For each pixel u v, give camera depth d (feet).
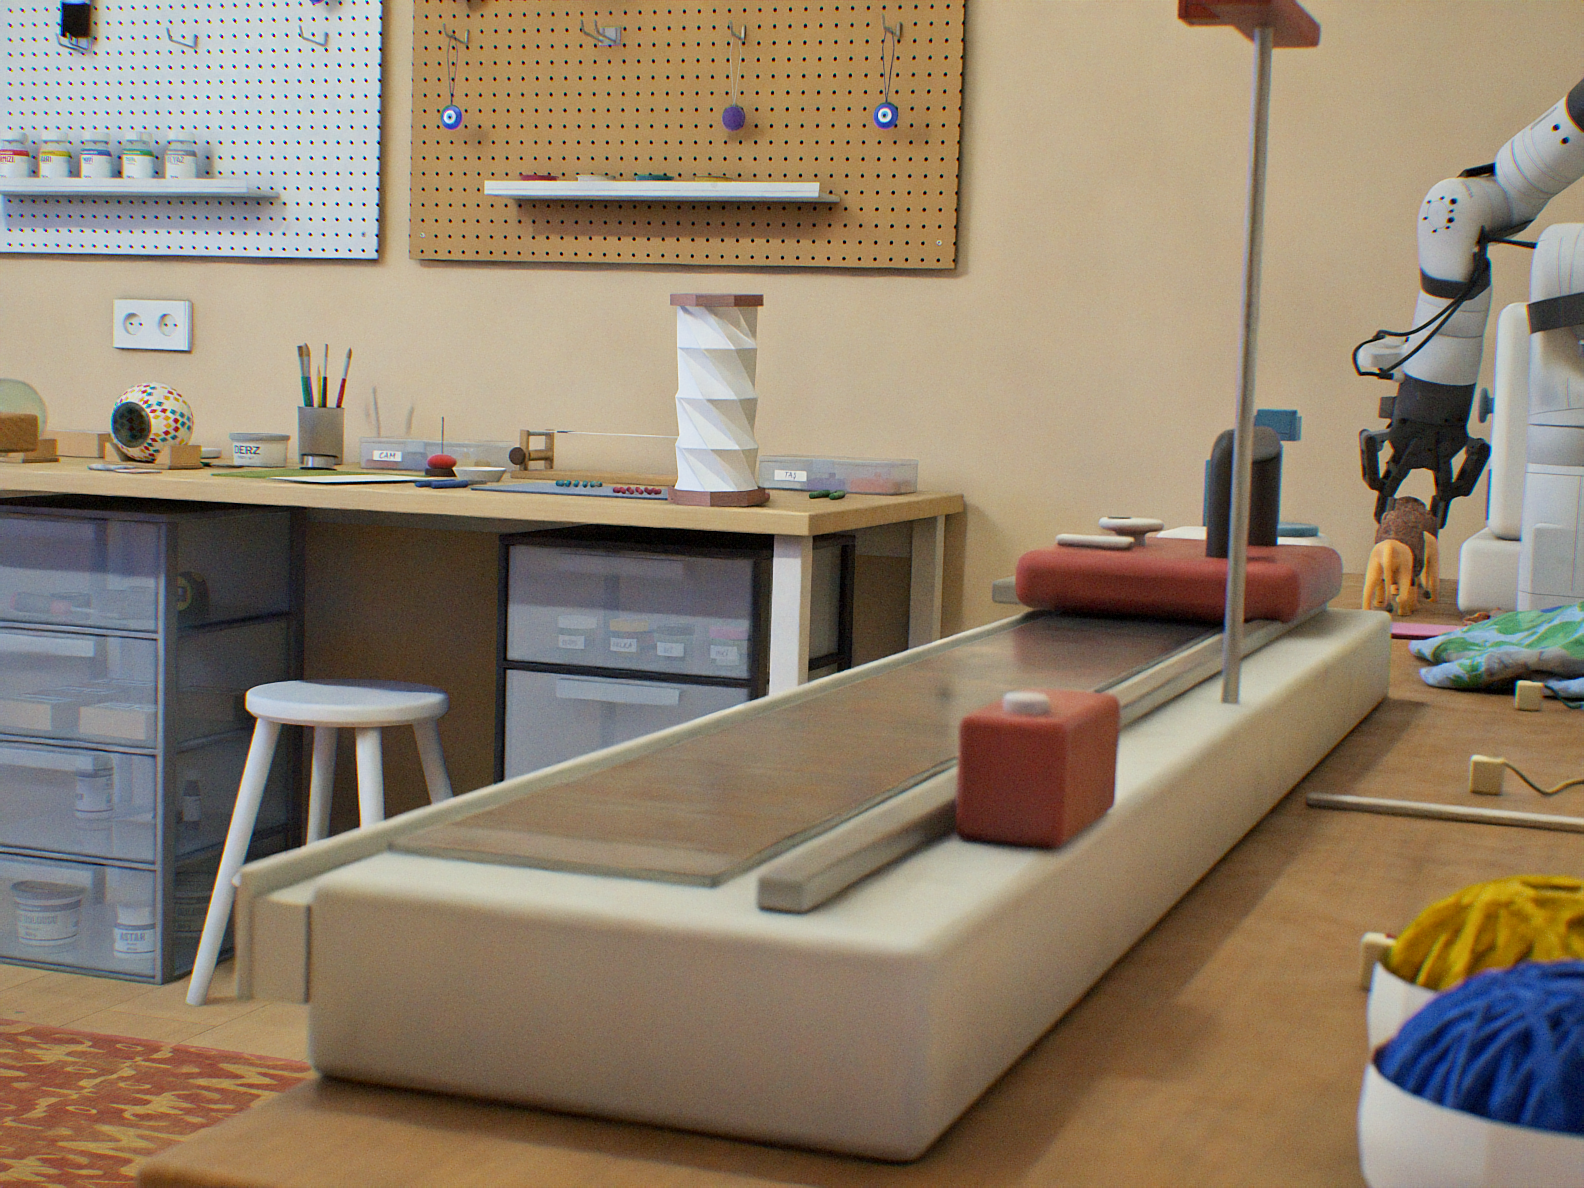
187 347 13.806
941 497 11.901
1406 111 11.452
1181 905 3.112
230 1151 2.036
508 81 12.955
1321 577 4.849
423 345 13.332
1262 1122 2.211
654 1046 2.119
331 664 13.686
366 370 13.465
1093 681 3.754
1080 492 12.131
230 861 11.497
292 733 12.840
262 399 13.708
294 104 13.410
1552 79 11.218
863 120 12.295
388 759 13.607
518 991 2.161
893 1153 2.053
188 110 13.645
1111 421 12.050
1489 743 4.629
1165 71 11.826
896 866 2.358
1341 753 4.441
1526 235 11.310
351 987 2.220
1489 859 3.485
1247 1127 2.194
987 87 12.136
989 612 12.341
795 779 2.772
